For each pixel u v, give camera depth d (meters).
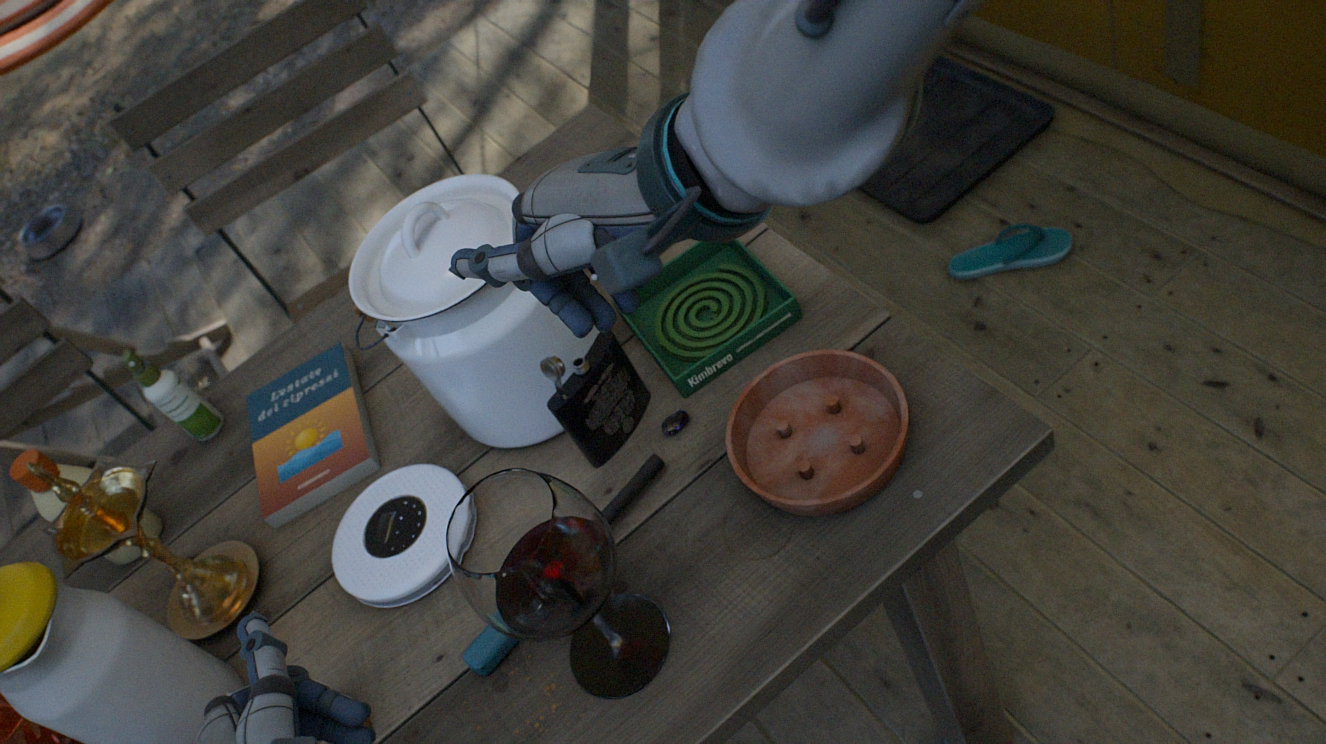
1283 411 1.539
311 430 1.083
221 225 1.668
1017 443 0.820
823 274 1.000
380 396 1.112
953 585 0.989
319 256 2.663
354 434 1.057
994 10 2.140
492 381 0.904
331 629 0.941
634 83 2.654
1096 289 1.788
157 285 2.853
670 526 0.883
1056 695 1.408
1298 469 1.478
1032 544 1.550
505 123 2.746
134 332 2.748
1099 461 1.594
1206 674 1.357
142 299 2.835
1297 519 1.436
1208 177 1.848
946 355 0.894
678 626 0.823
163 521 1.110
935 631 1.023
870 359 0.875
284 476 1.054
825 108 0.347
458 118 2.841
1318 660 1.319
